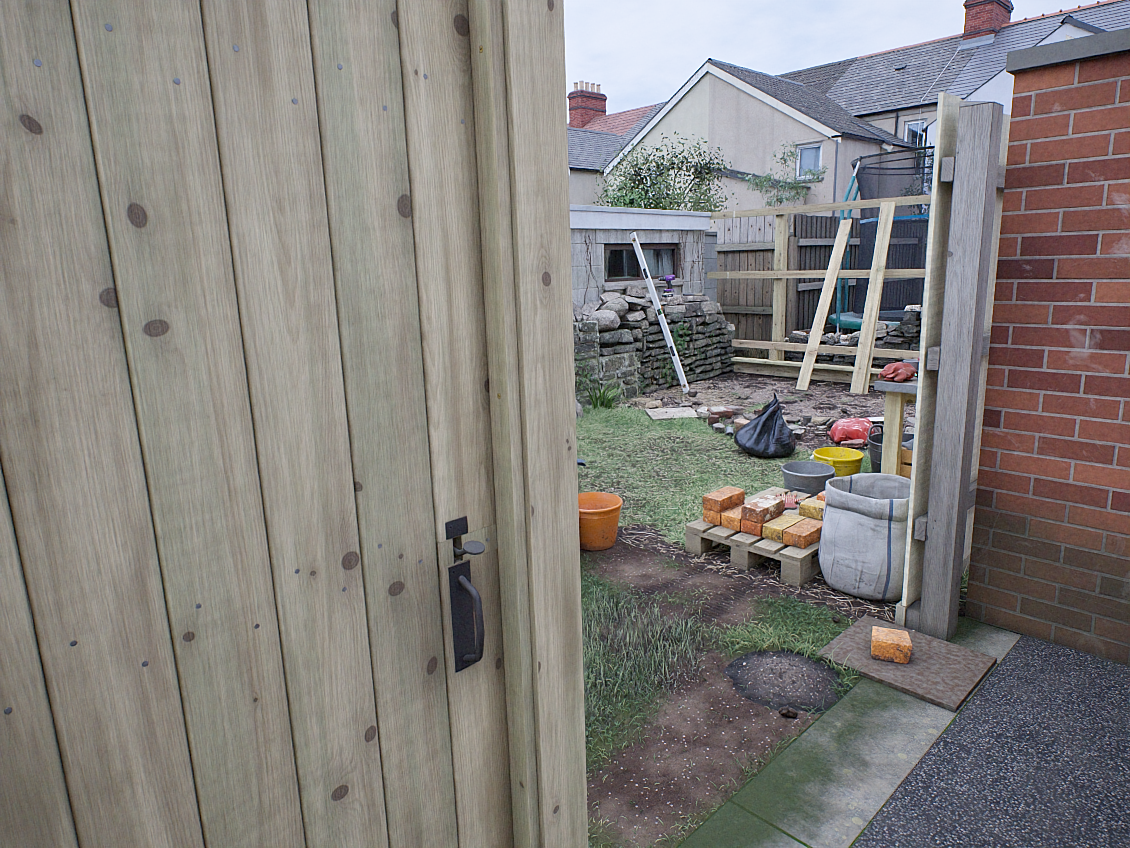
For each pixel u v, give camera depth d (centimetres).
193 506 80.2
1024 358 251.9
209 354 79.3
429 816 109.6
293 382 86.2
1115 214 227.4
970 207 234.2
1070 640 256.5
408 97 91.7
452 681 109.2
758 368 855.1
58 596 72.5
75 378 71.1
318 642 93.0
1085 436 243.0
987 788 191.9
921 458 262.0
